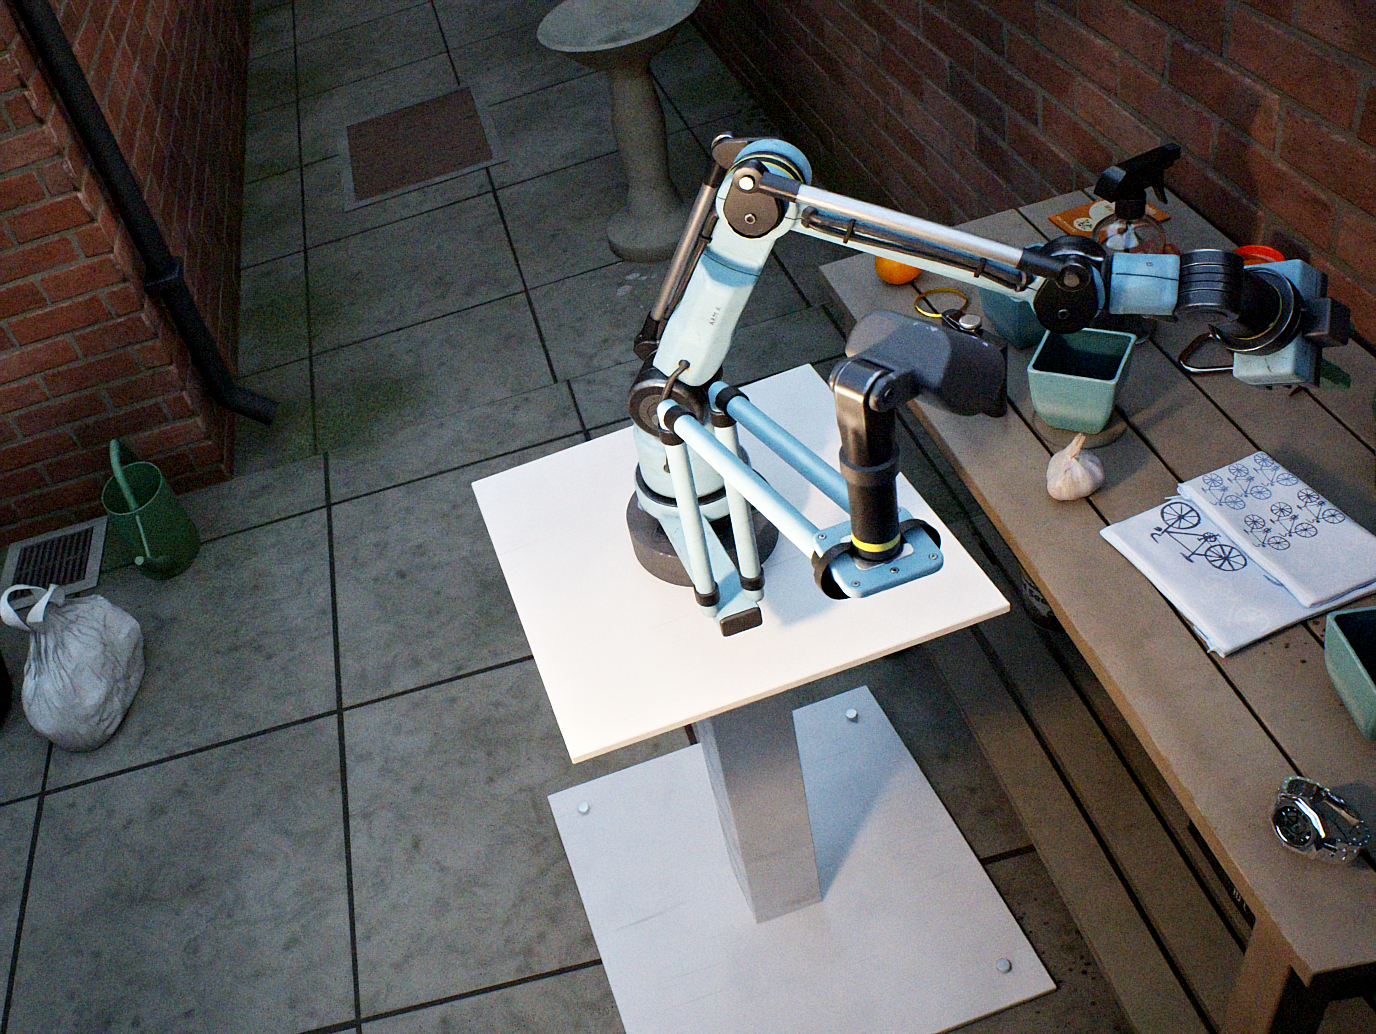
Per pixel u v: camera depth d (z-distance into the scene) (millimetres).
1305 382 954
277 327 3460
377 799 2133
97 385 2770
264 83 4961
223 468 2949
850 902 1749
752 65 3585
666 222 3146
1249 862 920
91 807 2305
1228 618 1072
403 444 2881
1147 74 1572
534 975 1816
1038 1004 1582
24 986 2044
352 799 2148
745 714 1472
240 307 3609
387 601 2496
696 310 1111
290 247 3810
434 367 3090
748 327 2849
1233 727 1007
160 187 3116
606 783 2012
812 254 2996
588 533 1404
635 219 3179
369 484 2803
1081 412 1270
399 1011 1832
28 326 2655
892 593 1220
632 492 1435
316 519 2763
